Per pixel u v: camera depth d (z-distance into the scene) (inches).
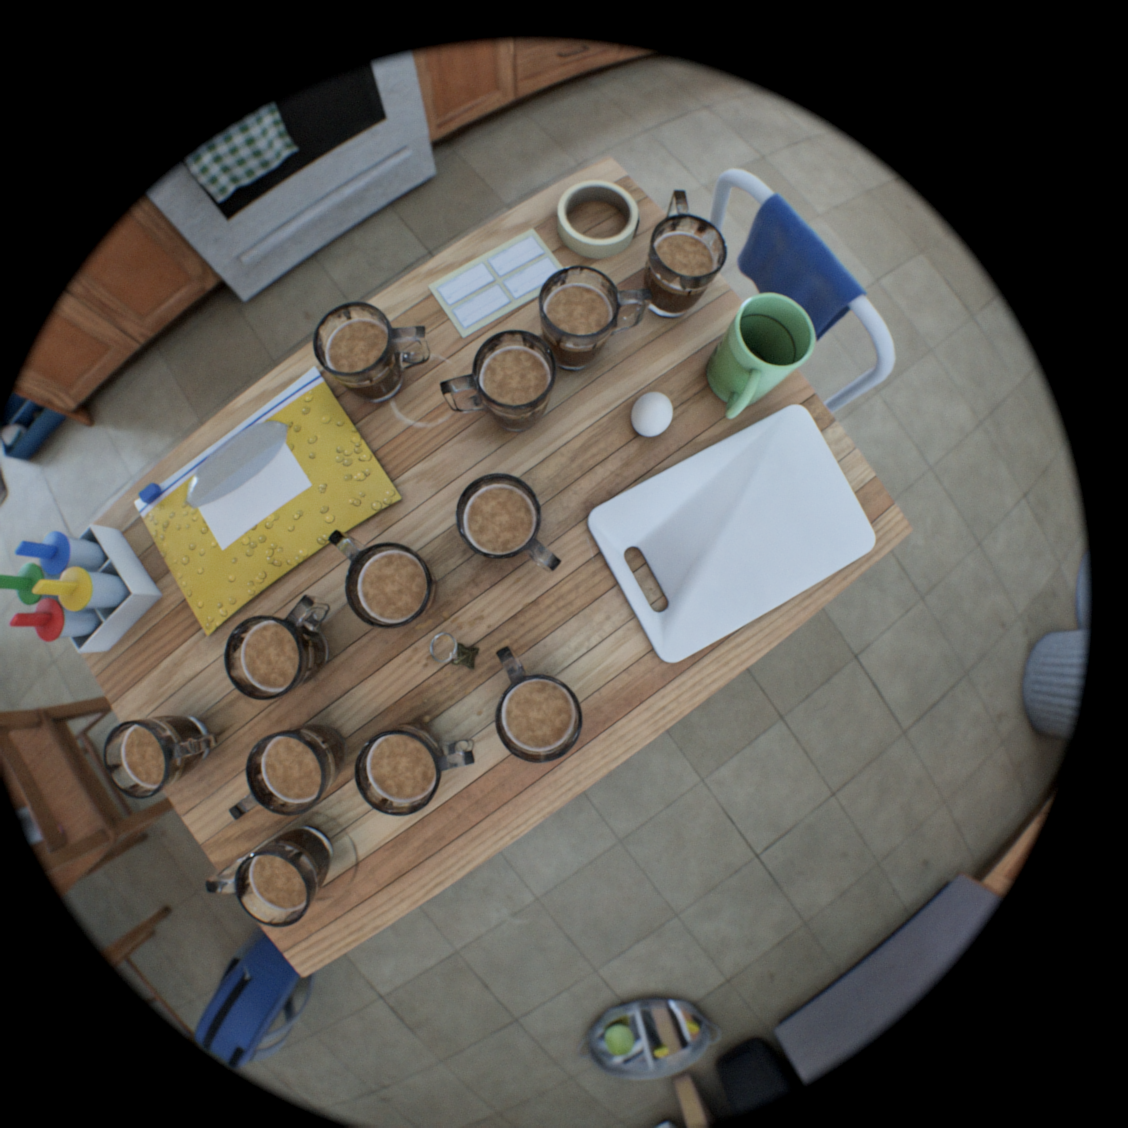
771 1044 54.20
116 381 57.30
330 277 57.71
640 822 55.36
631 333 21.24
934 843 55.16
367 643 20.75
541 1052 54.27
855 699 55.84
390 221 57.99
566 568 20.87
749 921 54.89
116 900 54.84
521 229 21.43
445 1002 54.53
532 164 58.30
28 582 17.05
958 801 55.34
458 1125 53.75
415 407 21.12
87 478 56.83
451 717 20.64
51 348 43.43
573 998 54.56
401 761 17.93
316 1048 54.20
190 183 37.41
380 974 54.66
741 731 55.73
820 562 20.52
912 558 56.45
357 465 20.49
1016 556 56.47
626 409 21.11
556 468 21.02
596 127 58.56
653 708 20.66
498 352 18.49
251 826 20.46
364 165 48.82
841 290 23.50
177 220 40.20
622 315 21.27
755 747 55.66
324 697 20.67
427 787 17.89
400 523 20.94
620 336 21.23
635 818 55.38
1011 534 56.58
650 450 21.05
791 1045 47.30
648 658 20.73
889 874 55.04
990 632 56.12
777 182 58.29
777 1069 47.14
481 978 54.66
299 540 20.24
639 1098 53.94
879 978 47.61
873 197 58.33
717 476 20.65
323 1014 54.41
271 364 57.30
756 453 20.69
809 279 24.68
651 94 58.85
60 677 55.91
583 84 58.90
